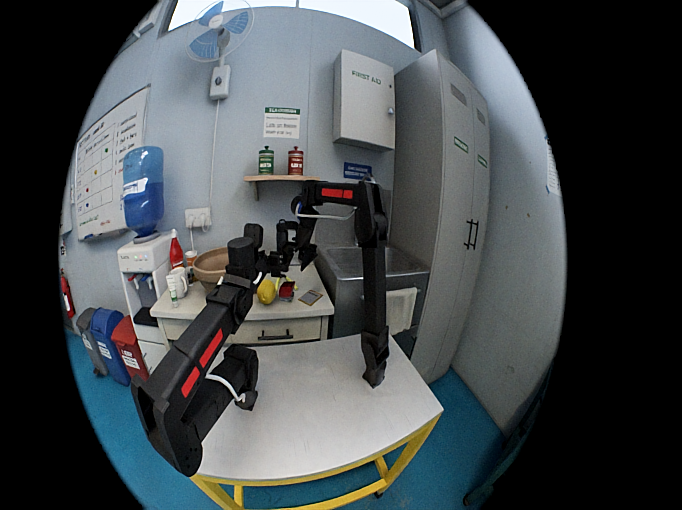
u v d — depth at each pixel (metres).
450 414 0.911
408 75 0.802
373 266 0.444
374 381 0.484
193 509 0.402
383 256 0.456
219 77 0.714
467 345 1.145
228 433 0.339
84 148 0.469
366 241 0.432
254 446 0.326
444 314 0.980
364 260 0.464
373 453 0.320
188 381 0.197
